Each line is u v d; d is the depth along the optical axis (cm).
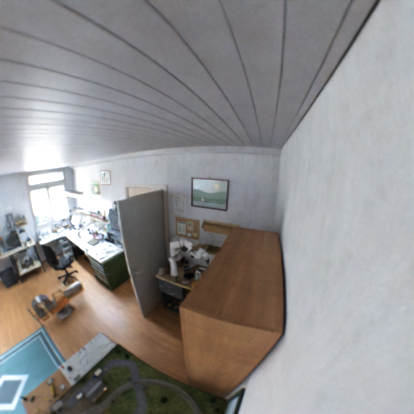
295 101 37.3
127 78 29.1
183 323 52.7
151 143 152.6
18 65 9.7
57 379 48.6
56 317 161.0
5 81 11.0
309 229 42.8
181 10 10.5
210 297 54.5
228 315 45.3
